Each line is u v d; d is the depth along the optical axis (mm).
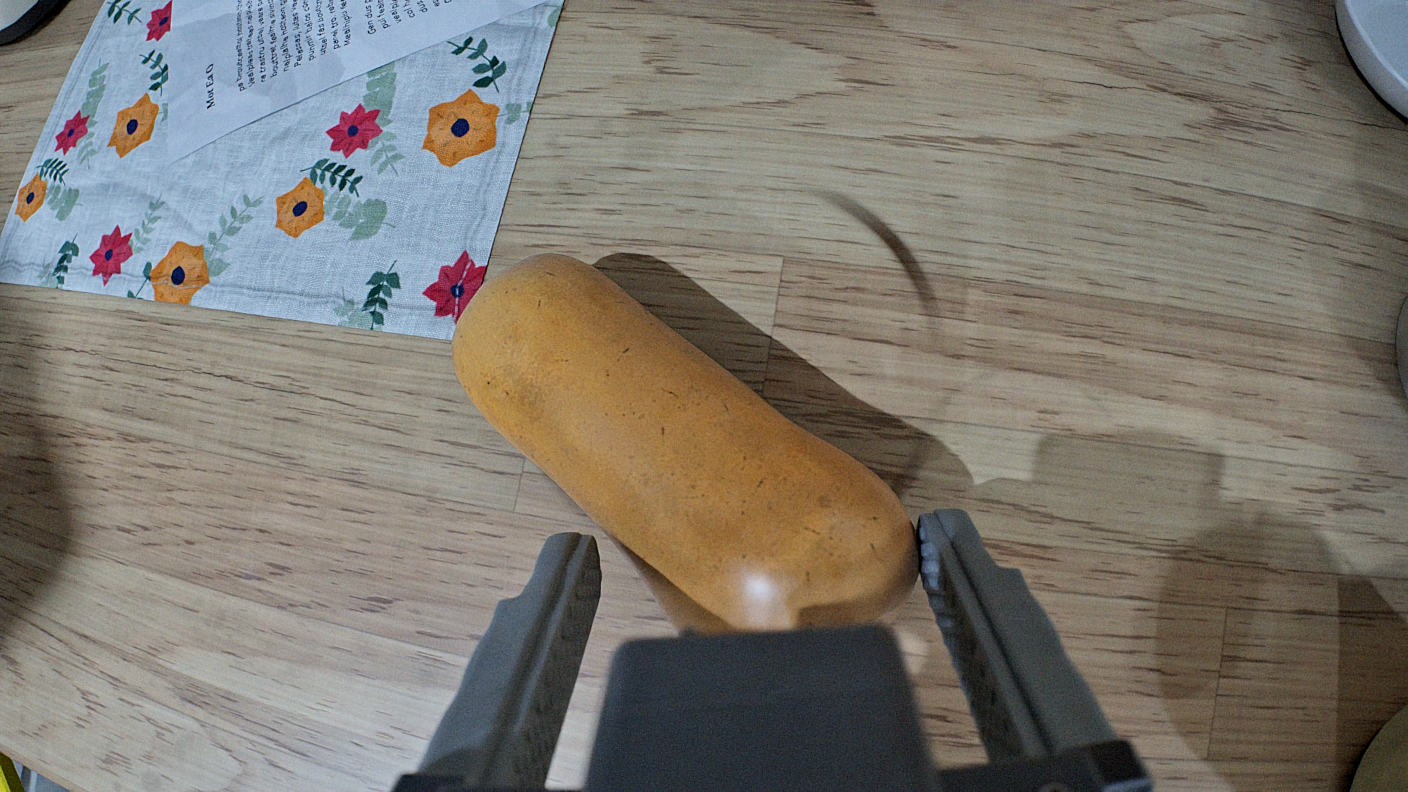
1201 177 264
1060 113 276
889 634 99
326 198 302
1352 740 208
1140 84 276
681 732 84
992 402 253
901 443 254
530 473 265
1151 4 284
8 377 306
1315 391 239
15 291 318
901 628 239
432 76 311
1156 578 233
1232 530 233
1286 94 268
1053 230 265
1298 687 216
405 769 245
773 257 275
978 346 258
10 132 348
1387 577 220
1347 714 211
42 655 270
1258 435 239
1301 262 251
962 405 254
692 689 92
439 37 315
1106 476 243
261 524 272
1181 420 244
